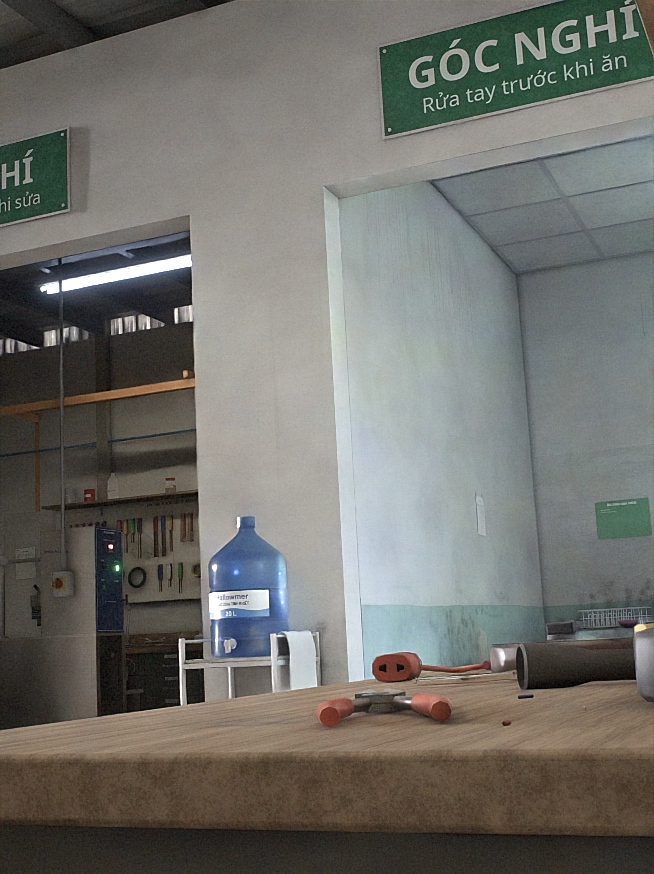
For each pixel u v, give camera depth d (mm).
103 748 513
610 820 401
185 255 7175
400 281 5521
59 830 529
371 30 4192
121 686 5881
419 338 5693
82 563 5802
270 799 453
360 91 4176
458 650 5695
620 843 432
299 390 4107
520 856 446
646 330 7437
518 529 7082
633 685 813
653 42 1010
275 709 747
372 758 439
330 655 3924
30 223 4696
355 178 4135
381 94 4130
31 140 4744
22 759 502
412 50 4104
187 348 8795
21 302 8148
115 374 9025
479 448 6471
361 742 480
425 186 6091
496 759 420
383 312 5245
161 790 472
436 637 5408
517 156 4008
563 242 7258
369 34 4193
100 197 4573
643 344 7432
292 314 4161
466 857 454
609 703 639
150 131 4520
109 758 485
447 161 4021
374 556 4795
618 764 403
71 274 7505
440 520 5673
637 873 428
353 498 4112
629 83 3773
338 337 4155
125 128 4572
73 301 8629
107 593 5839
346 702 614
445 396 5986
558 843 441
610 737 445
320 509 4011
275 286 4205
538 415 7642
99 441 8925
